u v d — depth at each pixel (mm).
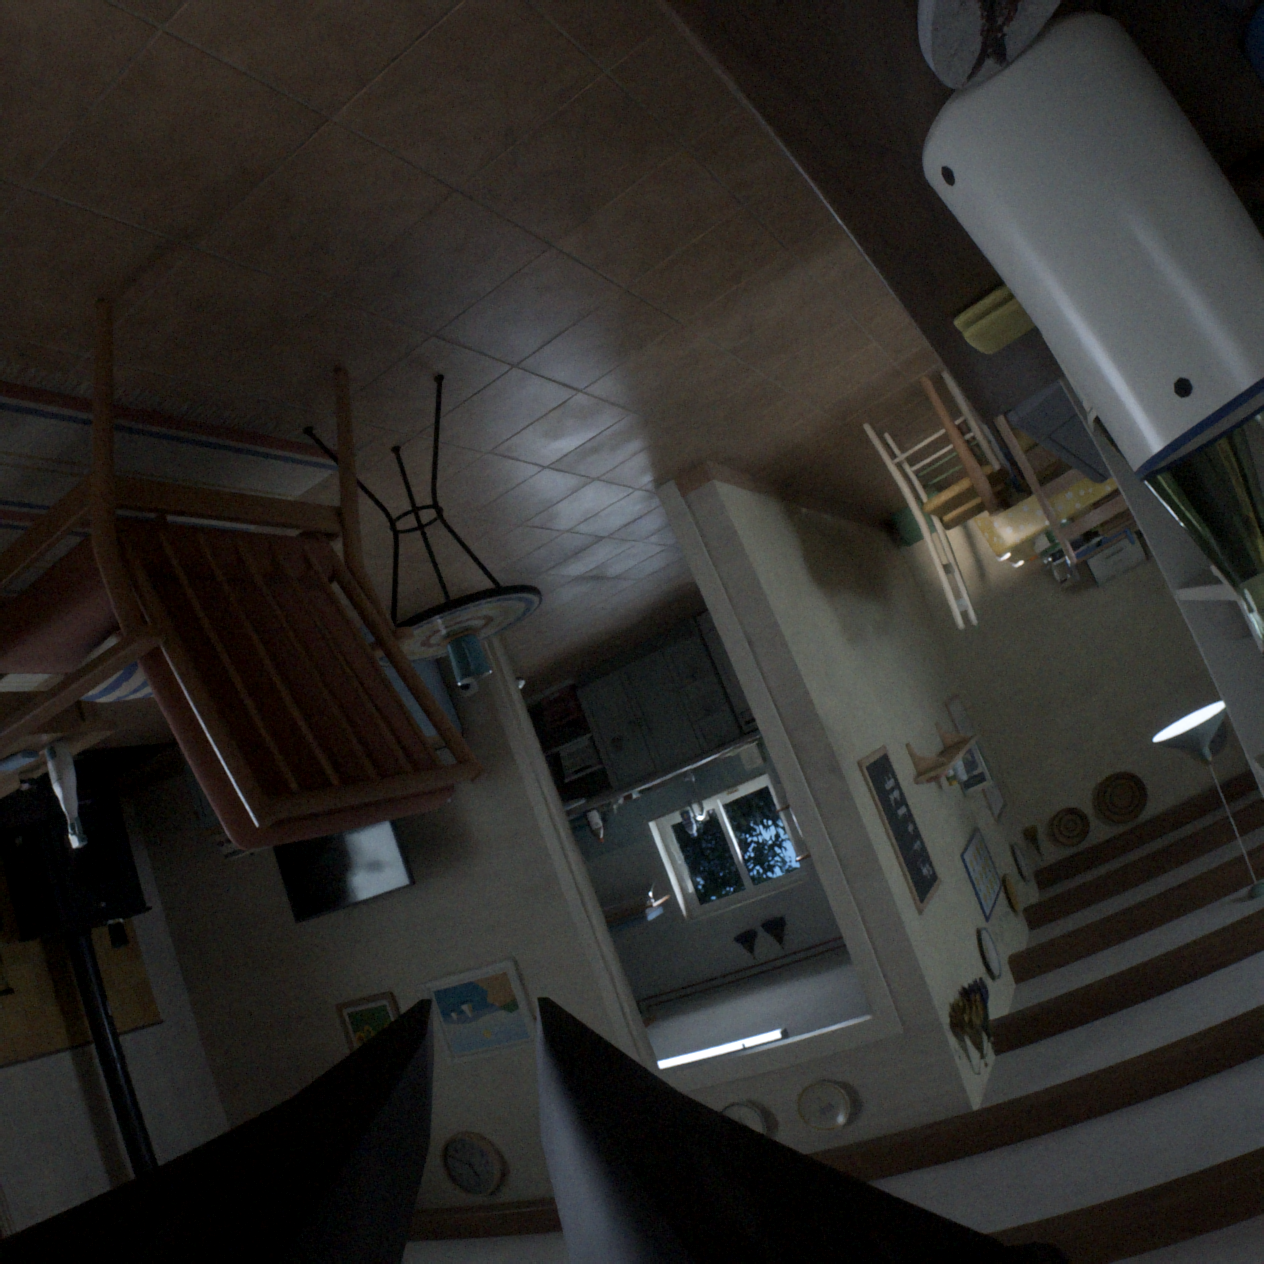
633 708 6613
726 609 3453
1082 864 4817
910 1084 2746
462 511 3200
